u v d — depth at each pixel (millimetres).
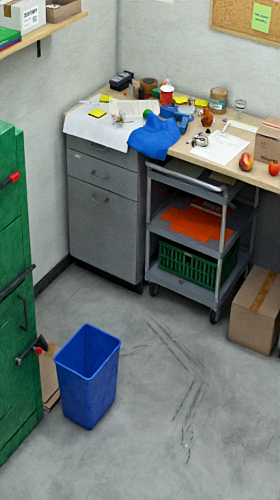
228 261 3793
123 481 2950
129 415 3260
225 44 3643
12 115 3331
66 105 3737
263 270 3802
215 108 3685
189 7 3672
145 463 3033
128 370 3501
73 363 3237
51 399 3292
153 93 3843
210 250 3536
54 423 3203
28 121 3463
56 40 3491
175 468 3014
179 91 3934
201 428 3204
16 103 3334
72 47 3639
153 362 3552
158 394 3374
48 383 3353
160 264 3896
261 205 3907
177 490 2917
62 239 4063
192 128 3550
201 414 3274
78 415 3158
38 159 3632
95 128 3552
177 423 3226
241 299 3596
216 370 3514
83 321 3791
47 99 3562
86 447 3096
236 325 3626
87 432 3167
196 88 3861
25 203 2663
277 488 2924
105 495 2887
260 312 3515
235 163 3262
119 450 3089
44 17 3067
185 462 3041
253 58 3582
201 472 2997
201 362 3559
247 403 3333
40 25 3055
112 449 3092
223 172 3234
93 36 3793
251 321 3561
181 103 3785
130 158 3547
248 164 3173
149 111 3569
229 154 3332
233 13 3529
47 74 3502
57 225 3973
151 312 3867
